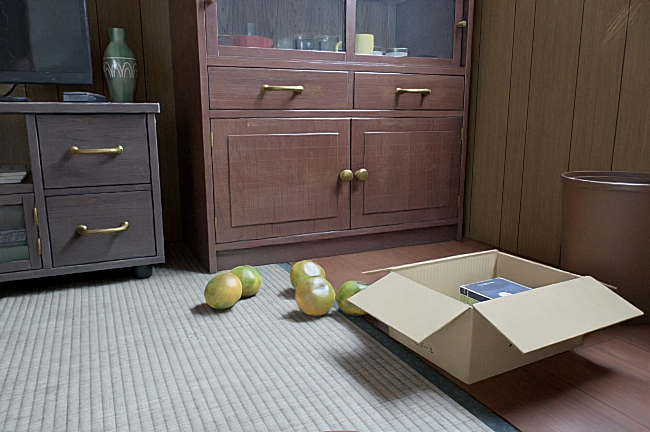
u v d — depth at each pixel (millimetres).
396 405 693
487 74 1497
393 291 826
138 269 1228
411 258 1403
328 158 1349
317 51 1290
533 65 1342
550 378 762
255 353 846
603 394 718
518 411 678
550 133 1312
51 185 1091
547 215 1343
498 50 1449
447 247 1519
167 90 1524
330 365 805
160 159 1552
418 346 839
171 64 1516
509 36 1408
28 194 1075
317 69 1294
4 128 1366
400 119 1426
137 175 1161
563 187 1024
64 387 741
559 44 1264
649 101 1075
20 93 1367
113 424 652
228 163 1239
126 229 1169
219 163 1230
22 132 1385
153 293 1133
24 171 1120
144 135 1152
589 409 682
